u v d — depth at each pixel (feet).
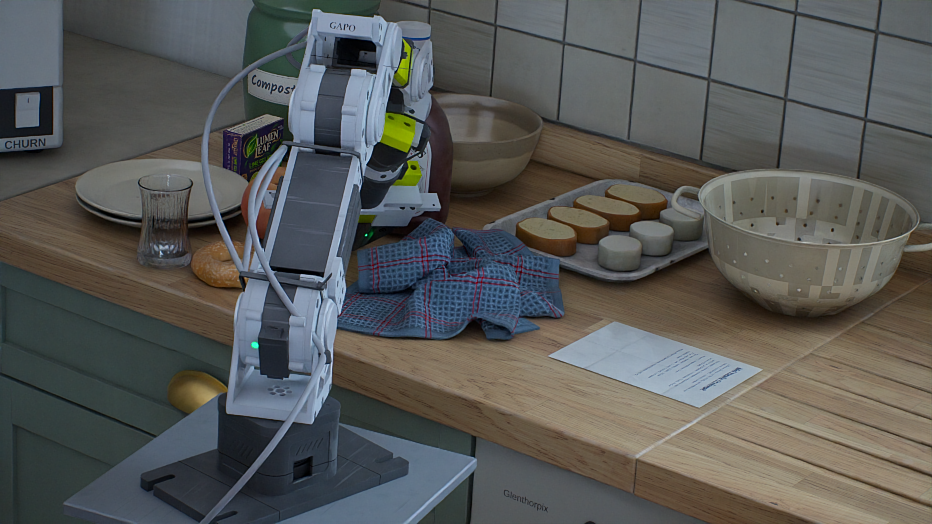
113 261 8.484
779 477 7.193
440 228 8.441
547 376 7.784
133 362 8.635
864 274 8.185
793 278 8.159
